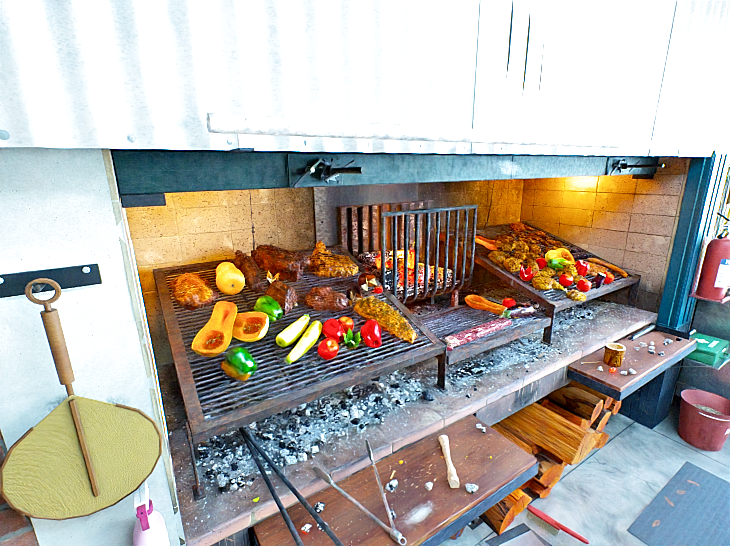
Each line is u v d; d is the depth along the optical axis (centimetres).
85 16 56.0
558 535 178.5
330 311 158.6
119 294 73.9
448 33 93.7
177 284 151.5
